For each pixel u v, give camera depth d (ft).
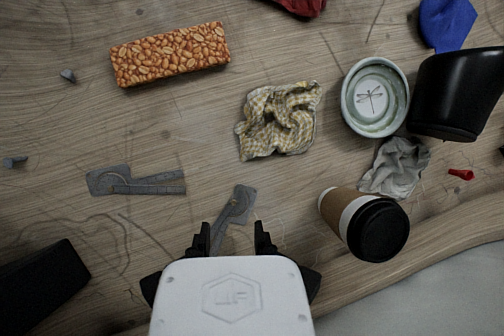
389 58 1.052
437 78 0.901
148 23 0.855
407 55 1.066
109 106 0.881
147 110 0.910
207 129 0.962
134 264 1.002
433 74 0.915
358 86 1.016
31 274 0.801
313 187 1.091
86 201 0.923
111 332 1.033
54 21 0.803
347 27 0.993
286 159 1.045
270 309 0.497
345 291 0.965
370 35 1.017
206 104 0.945
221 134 0.976
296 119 0.995
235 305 0.506
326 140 1.063
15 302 0.774
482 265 0.961
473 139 0.897
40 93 0.828
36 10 0.795
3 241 0.894
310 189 1.090
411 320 0.817
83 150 0.889
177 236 1.015
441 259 1.019
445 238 1.067
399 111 1.041
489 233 1.042
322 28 0.975
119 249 0.979
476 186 1.281
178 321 0.464
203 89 0.934
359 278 1.010
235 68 0.942
